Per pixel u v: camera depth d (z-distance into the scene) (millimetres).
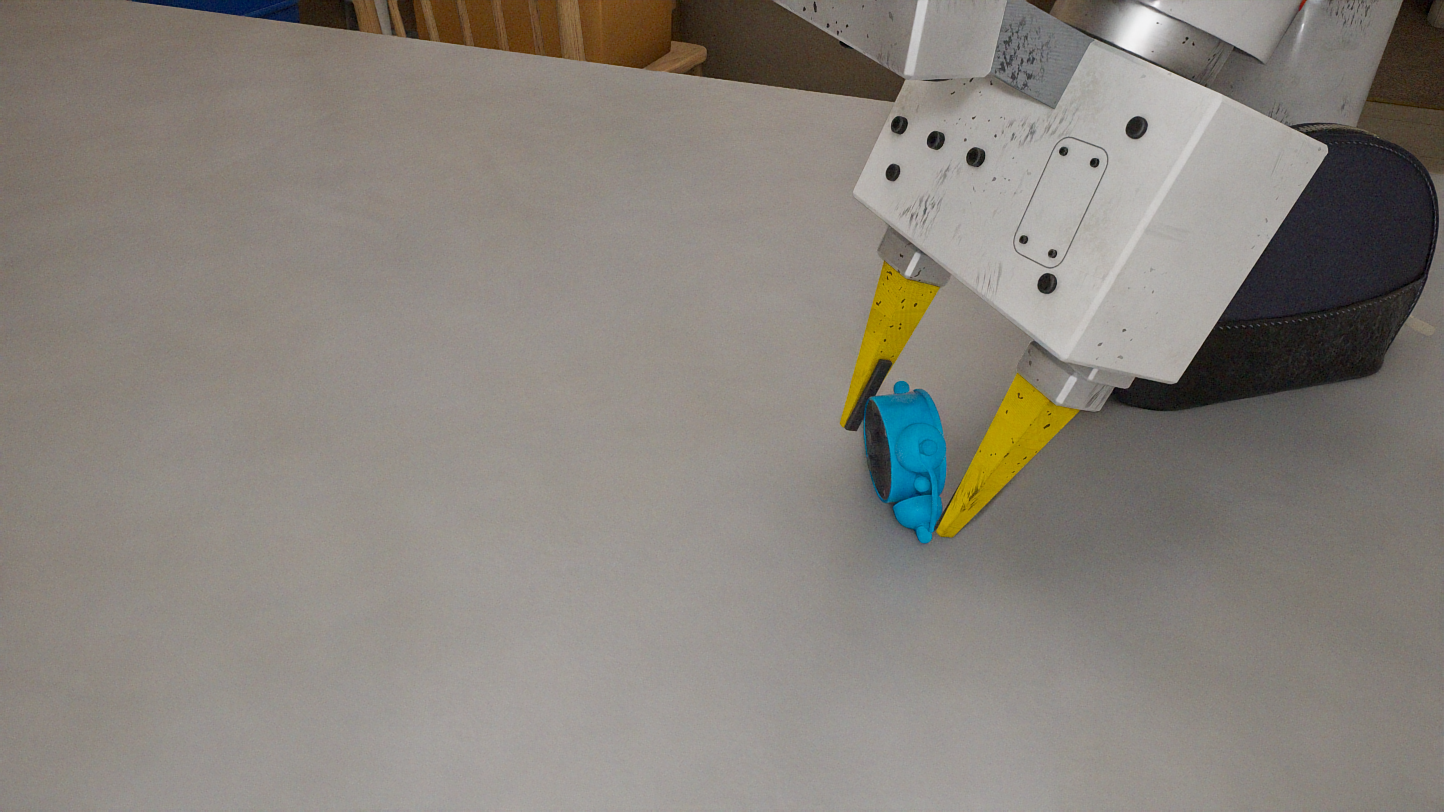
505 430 440
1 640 338
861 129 752
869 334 409
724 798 298
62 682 325
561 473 417
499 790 298
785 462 427
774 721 320
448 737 312
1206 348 453
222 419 441
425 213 614
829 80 2626
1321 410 470
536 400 459
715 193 651
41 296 521
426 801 294
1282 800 303
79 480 405
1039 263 315
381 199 629
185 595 357
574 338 503
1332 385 488
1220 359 457
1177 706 330
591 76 835
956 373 487
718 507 403
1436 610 368
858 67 2584
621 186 655
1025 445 346
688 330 512
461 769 303
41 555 371
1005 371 490
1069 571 379
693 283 552
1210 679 339
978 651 346
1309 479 428
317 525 388
